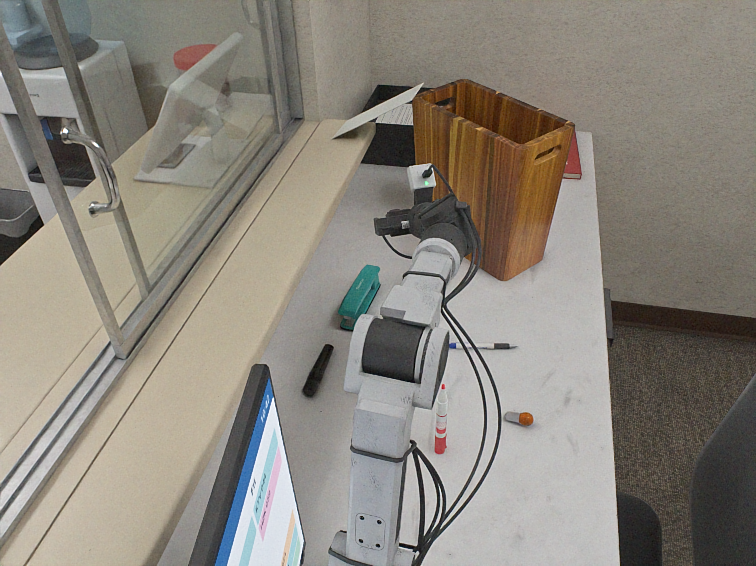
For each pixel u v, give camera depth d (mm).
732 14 1578
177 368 873
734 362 2115
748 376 2065
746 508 827
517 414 1036
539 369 1135
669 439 1884
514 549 875
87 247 767
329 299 1301
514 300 1282
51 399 834
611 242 2082
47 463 748
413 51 1831
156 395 836
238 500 482
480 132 1171
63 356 897
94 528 688
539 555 867
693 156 1835
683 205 1940
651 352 2164
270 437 576
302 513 928
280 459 618
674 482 1770
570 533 890
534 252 1338
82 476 742
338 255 1416
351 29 1629
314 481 970
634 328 2258
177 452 764
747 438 880
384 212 1546
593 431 1026
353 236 1472
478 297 1292
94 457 762
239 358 885
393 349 617
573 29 1692
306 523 915
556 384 1106
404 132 1651
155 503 711
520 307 1265
